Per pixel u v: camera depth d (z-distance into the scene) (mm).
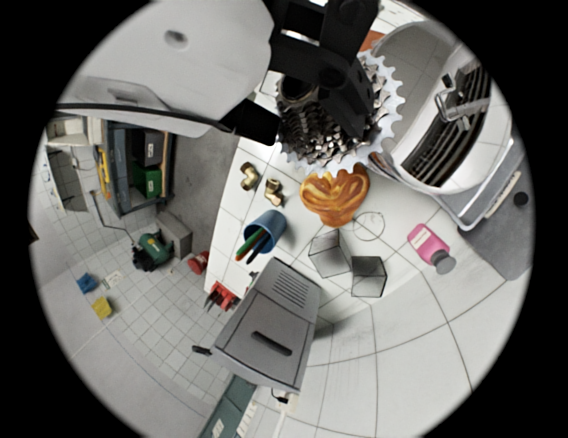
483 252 155
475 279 159
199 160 1403
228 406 669
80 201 917
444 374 113
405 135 88
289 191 348
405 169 100
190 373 1081
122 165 930
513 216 107
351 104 53
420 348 189
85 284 919
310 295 390
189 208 1790
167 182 1562
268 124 115
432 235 214
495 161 59
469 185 80
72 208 843
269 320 286
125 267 1489
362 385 235
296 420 273
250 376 248
